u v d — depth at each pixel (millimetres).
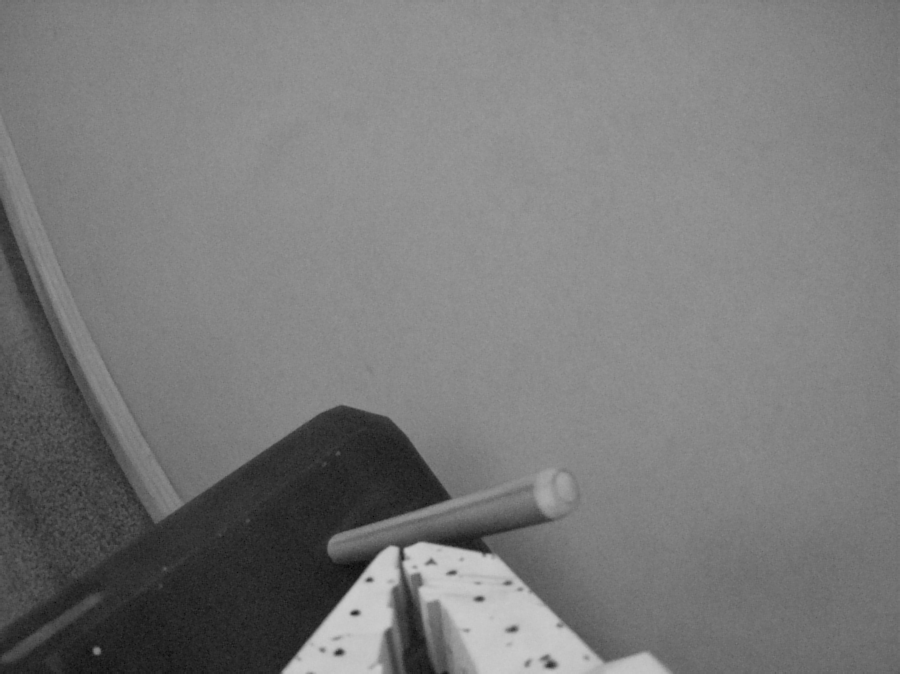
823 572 150
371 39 184
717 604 184
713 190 135
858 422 129
